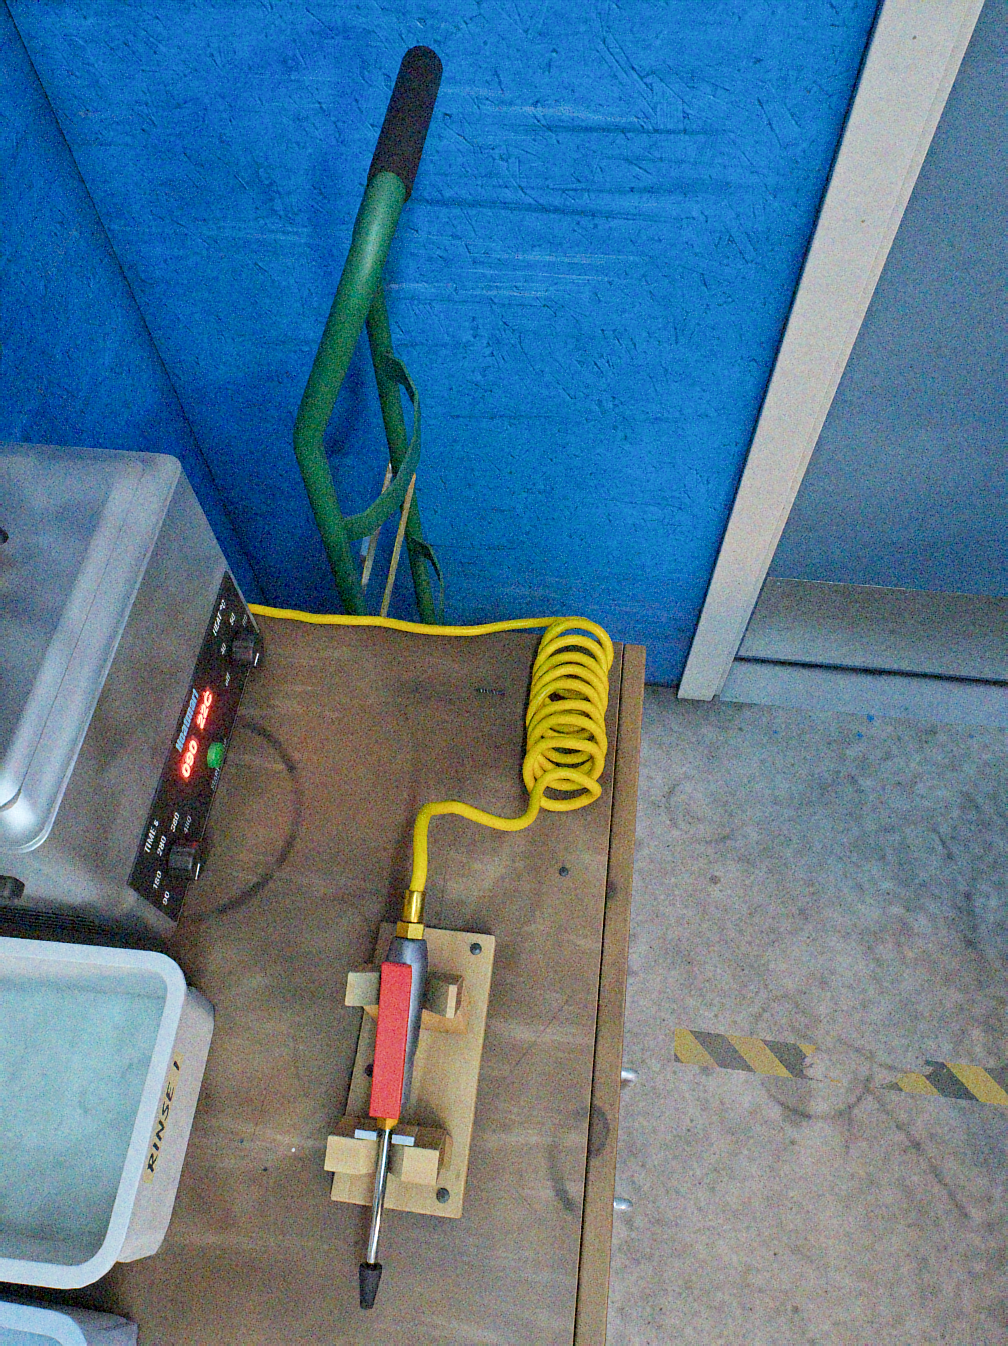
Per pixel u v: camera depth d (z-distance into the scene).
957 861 1.594
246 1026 0.641
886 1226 1.346
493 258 1.001
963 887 1.573
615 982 0.647
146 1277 0.573
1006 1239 1.334
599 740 0.700
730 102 0.831
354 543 1.485
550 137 0.879
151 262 1.061
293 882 0.687
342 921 0.672
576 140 0.878
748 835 1.627
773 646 1.730
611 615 1.572
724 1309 1.306
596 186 0.916
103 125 0.925
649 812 1.653
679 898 1.579
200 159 0.943
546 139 0.881
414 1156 0.502
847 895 1.573
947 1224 1.345
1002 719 1.712
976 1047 1.455
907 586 1.526
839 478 1.331
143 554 0.562
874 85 0.789
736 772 1.683
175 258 1.052
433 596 1.589
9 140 0.861
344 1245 0.578
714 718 1.735
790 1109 1.422
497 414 1.200
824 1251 1.335
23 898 0.571
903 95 0.793
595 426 1.197
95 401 1.049
